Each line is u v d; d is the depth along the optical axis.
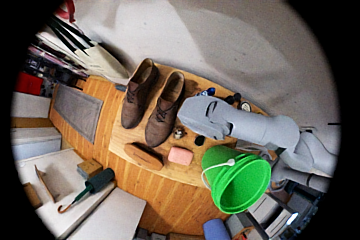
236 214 0.957
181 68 0.354
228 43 0.150
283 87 0.156
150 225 1.081
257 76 0.197
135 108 0.295
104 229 0.380
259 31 0.078
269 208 0.492
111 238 0.326
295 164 0.067
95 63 0.277
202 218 1.065
